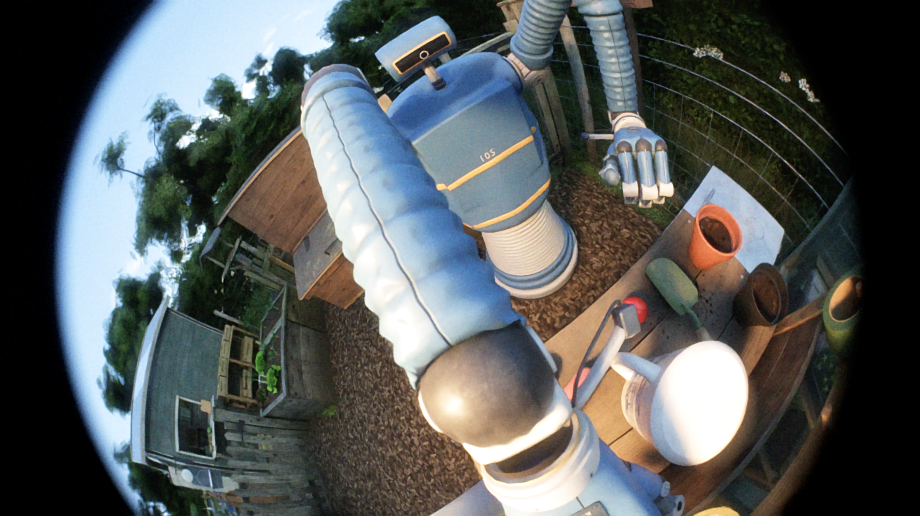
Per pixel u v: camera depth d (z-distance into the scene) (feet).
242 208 2.692
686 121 3.207
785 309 0.367
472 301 0.362
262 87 34.727
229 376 7.699
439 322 0.348
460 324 0.352
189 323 6.703
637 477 0.334
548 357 0.376
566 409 0.389
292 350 5.594
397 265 0.362
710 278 1.003
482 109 1.835
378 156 0.431
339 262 3.280
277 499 4.319
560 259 3.769
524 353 0.351
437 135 1.936
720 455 0.367
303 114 0.538
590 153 4.825
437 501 3.325
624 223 4.098
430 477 3.683
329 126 0.462
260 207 2.891
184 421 5.979
